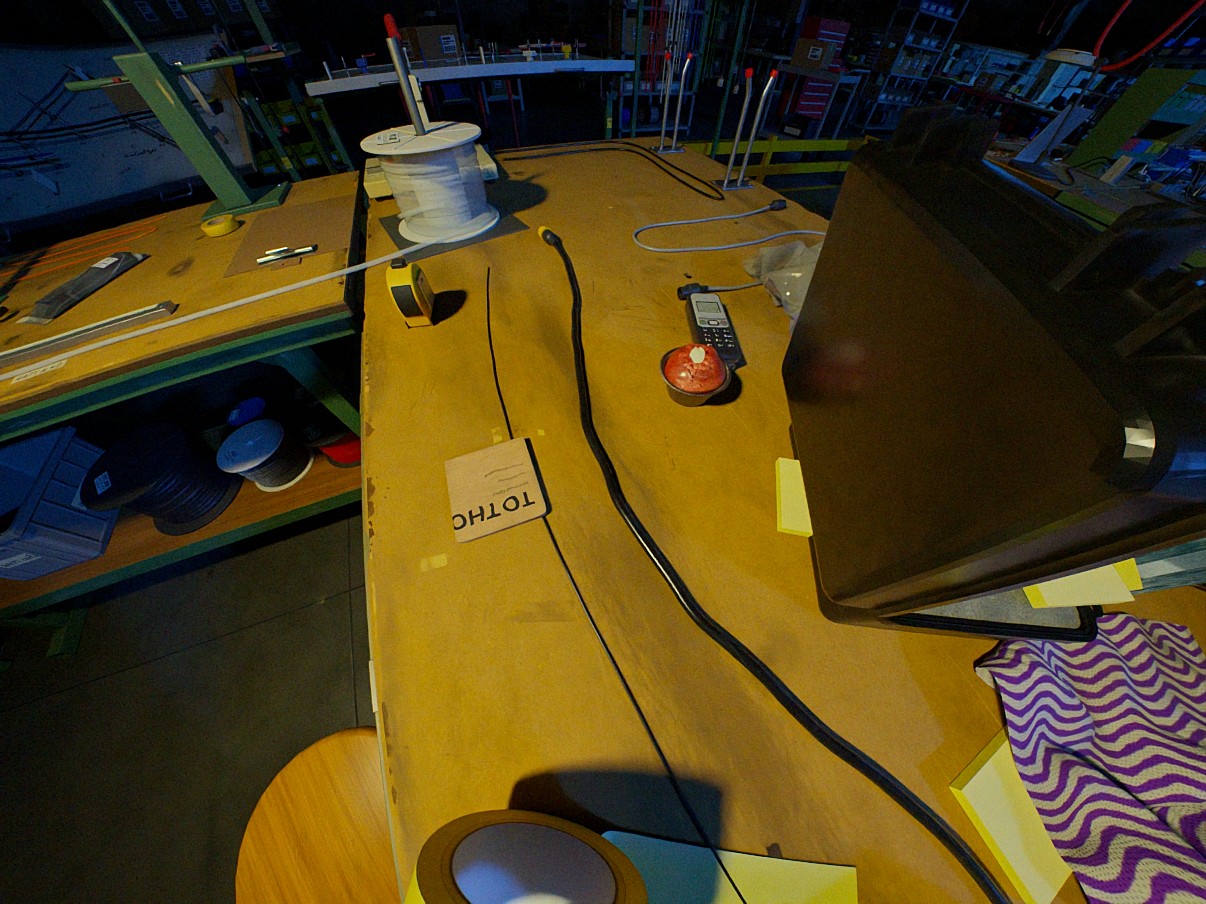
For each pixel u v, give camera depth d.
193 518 0.858
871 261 0.136
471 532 0.263
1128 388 0.050
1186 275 0.052
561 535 0.269
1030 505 0.067
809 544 0.264
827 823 0.173
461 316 0.431
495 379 0.363
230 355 0.450
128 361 0.382
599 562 0.257
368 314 0.432
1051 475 0.062
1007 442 0.073
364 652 0.932
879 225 0.129
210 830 0.674
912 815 0.169
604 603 0.240
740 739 0.197
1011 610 0.180
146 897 0.590
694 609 0.232
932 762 0.187
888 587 0.125
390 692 0.205
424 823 0.170
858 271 0.147
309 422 0.914
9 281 0.518
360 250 2.298
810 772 0.187
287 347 0.479
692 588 0.248
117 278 0.506
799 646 0.227
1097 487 0.054
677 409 0.348
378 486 0.289
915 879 0.156
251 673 0.881
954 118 0.103
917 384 0.107
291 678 0.882
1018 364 0.071
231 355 0.451
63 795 0.670
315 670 0.898
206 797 0.711
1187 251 0.052
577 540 0.267
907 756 0.190
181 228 0.618
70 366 0.375
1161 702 0.184
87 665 0.842
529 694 0.208
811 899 0.153
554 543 0.263
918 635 0.230
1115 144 1.191
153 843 0.644
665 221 0.616
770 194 0.728
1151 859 0.132
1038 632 0.169
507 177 0.745
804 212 0.675
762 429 0.336
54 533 0.695
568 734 0.197
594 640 0.227
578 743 0.195
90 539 0.770
